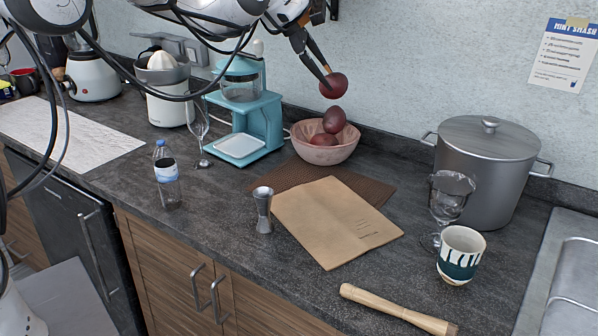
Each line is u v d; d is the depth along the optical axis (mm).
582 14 883
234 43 1467
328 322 780
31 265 1914
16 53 2084
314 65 1013
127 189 1098
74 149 1270
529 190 1081
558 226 981
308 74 1344
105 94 1566
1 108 1515
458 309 779
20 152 1373
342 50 1237
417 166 1206
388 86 1202
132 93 1653
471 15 1001
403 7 1083
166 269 1140
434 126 1175
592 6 869
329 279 838
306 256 892
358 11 1157
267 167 1195
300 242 925
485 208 927
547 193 1059
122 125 1414
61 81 1689
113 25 1819
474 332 738
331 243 921
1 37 598
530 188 1078
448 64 1080
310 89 1365
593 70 914
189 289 1112
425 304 788
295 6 917
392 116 1236
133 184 1117
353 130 1231
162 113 1358
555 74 955
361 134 1302
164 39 1580
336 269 861
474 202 925
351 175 1157
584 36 896
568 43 917
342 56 1245
